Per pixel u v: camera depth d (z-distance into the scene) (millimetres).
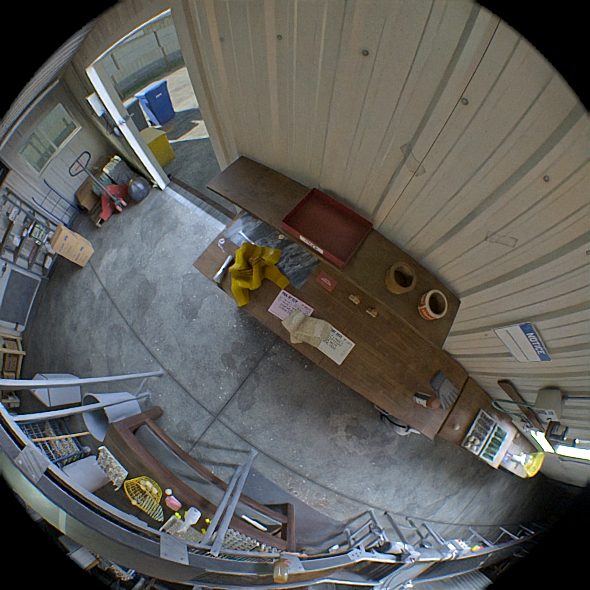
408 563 625
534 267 316
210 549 444
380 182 547
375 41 179
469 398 1044
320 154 592
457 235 476
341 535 1418
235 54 325
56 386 585
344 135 473
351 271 678
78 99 873
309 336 1087
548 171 148
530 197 228
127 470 941
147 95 1951
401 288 619
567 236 183
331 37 208
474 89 154
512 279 407
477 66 105
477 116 198
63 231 1499
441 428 1006
